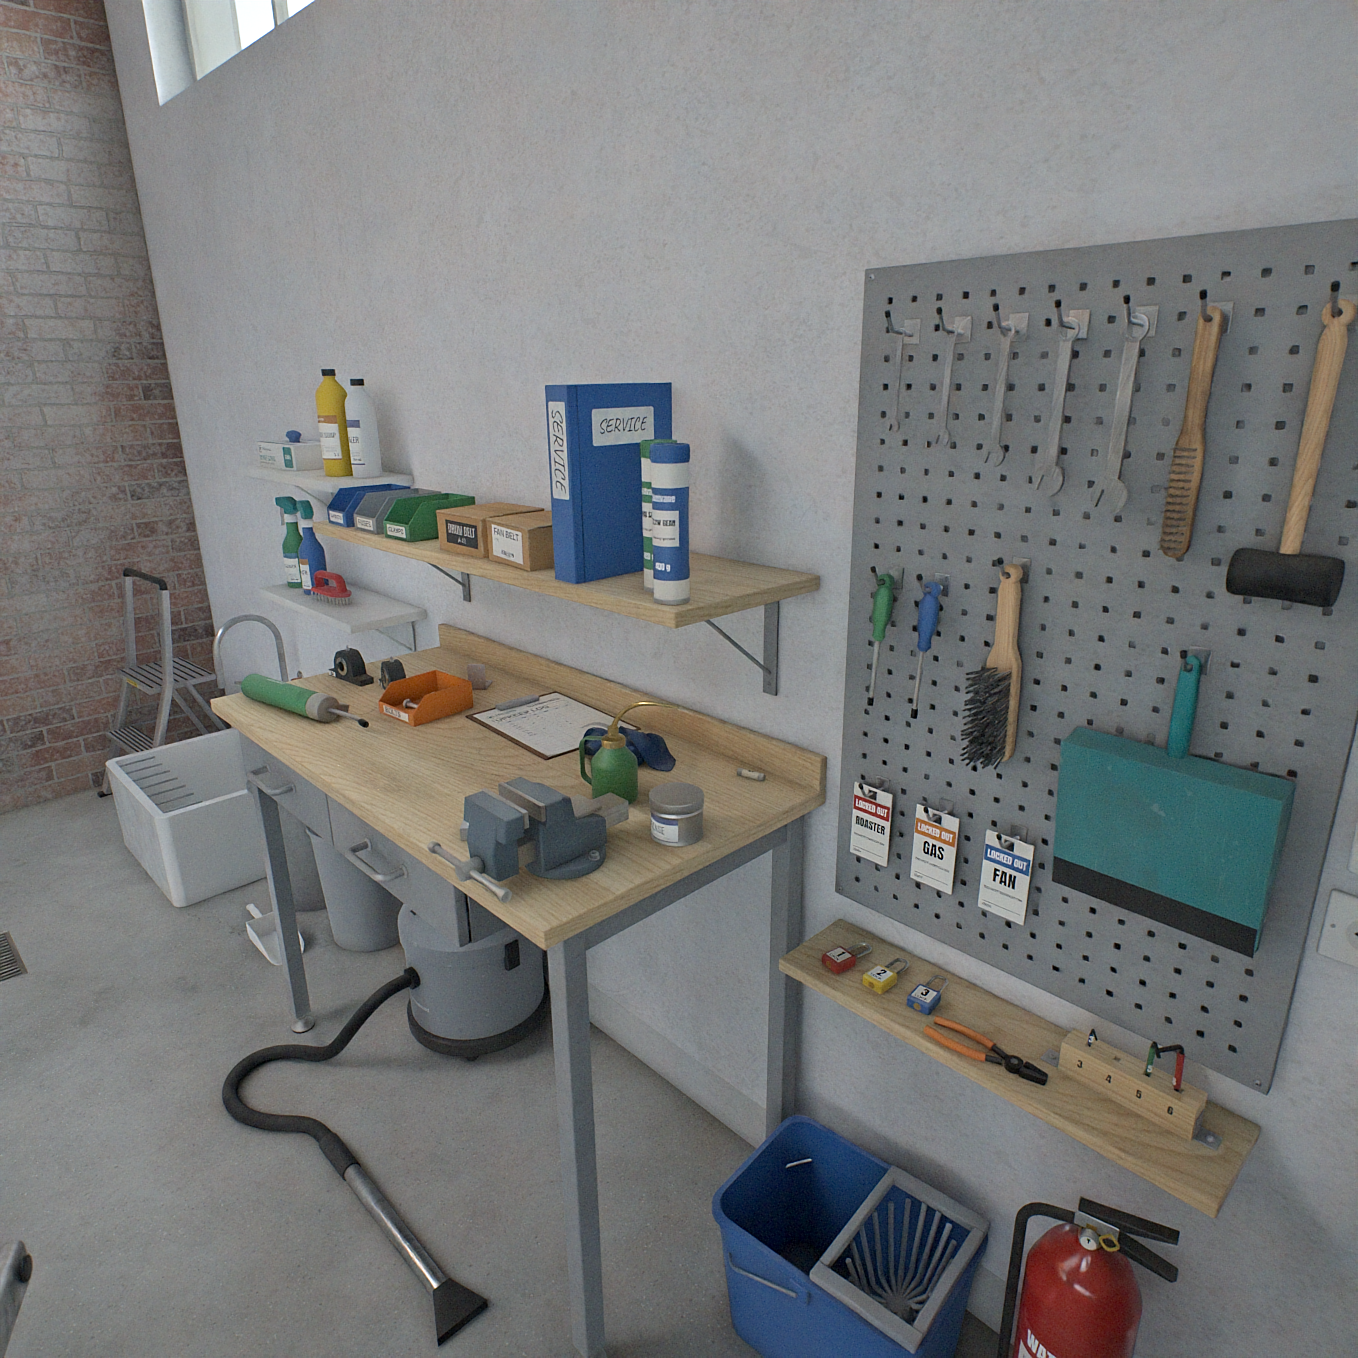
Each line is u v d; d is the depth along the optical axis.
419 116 1.997
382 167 2.149
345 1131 2.014
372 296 2.317
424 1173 1.906
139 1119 2.055
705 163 1.464
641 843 1.397
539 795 1.269
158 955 2.638
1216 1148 1.131
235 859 2.951
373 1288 1.667
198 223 3.029
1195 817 1.065
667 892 1.384
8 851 3.232
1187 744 1.082
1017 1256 1.315
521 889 1.277
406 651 2.629
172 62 3.041
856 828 1.481
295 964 2.266
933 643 1.334
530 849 1.278
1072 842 1.196
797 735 1.599
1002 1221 1.512
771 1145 1.640
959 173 1.174
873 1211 1.494
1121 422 1.049
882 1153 1.681
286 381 2.808
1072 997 1.299
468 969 2.098
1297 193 0.931
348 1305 1.637
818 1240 1.716
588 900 1.248
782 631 1.570
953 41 1.143
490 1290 1.661
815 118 1.305
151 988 2.495
